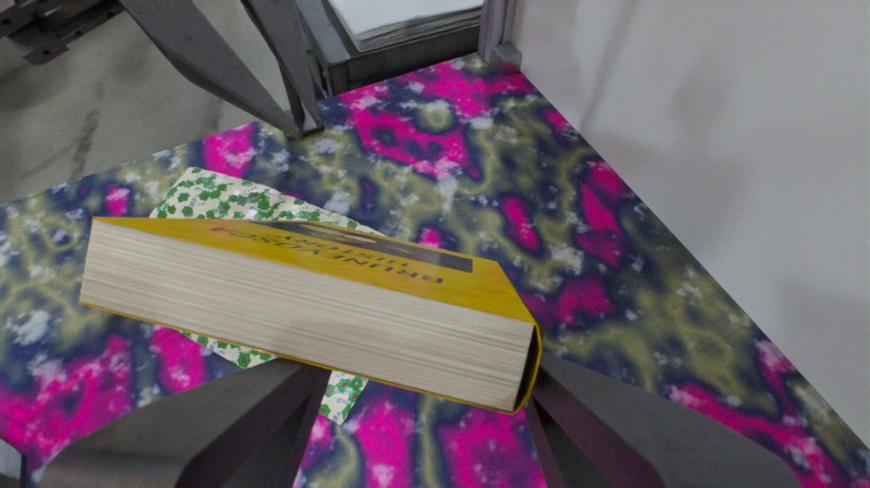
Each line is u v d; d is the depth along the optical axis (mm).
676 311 595
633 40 596
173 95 2119
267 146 750
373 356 114
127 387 544
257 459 110
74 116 2049
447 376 112
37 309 597
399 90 821
